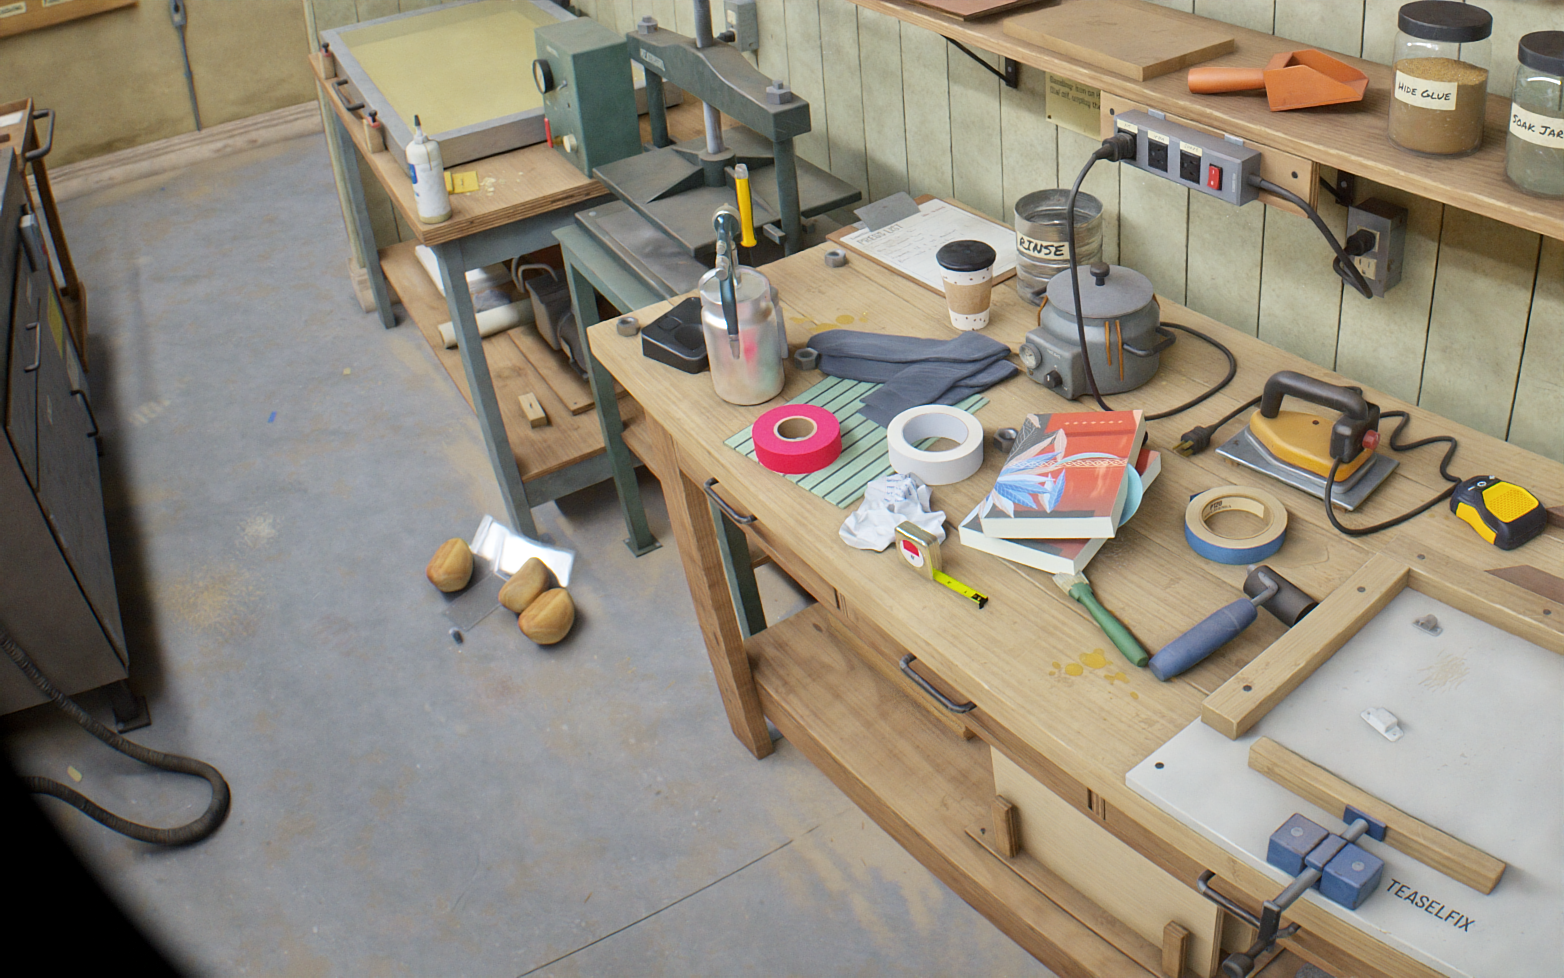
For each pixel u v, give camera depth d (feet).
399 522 7.392
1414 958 2.340
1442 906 2.457
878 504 4.200
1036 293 5.347
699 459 4.563
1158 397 5.008
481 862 4.697
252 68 13.550
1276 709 3.226
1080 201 5.981
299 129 14.163
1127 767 3.058
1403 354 5.060
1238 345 5.421
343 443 8.158
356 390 8.917
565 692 6.157
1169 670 3.390
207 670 5.366
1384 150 3.994
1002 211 6.761
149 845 3.826
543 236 7.177
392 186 6.949
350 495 7.552
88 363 7.590
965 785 5.194
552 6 10.252
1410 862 2.620
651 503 8.161
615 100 7.367
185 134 12.809
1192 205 5.745
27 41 10.749
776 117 5.989
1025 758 3.650
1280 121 4.240
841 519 4.125
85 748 4.253
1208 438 4.639
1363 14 4.897
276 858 4.183
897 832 5.045
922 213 6.625
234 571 6.362
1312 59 4.439
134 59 12.097
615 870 4.900
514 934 4.285
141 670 5.109
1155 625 3.670
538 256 10.032
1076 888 4.544
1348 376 5.290
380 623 6.332
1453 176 3.788
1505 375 4.720
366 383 9.049
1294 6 5.117
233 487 7.249
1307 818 2.678
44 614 4.151
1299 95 4.282
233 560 6.467
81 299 8.322
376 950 3.862
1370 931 2.427
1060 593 3.814
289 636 5.943
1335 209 5.170
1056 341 4.972
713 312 4.696
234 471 7.440
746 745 5.964
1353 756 3.024
